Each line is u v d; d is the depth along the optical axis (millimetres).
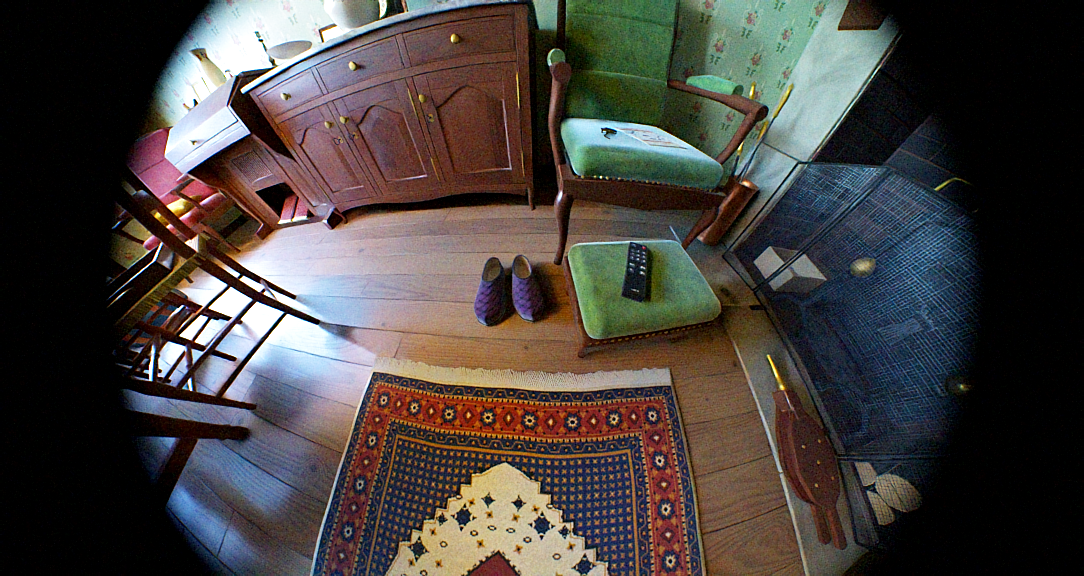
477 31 433
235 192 786
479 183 908
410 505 317
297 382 459
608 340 422
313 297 683
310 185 877
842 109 291
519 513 328
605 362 555
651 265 468
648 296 410
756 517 274
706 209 566
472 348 579
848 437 307
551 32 654
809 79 350
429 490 343
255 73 399
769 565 204
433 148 752
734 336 574
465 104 622
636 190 530
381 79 505
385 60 458
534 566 262
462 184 908
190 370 227
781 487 300
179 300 332
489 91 590
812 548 192
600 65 608
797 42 470
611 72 624
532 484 367
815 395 396
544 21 617
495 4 376
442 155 782
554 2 554
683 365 538
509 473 380
